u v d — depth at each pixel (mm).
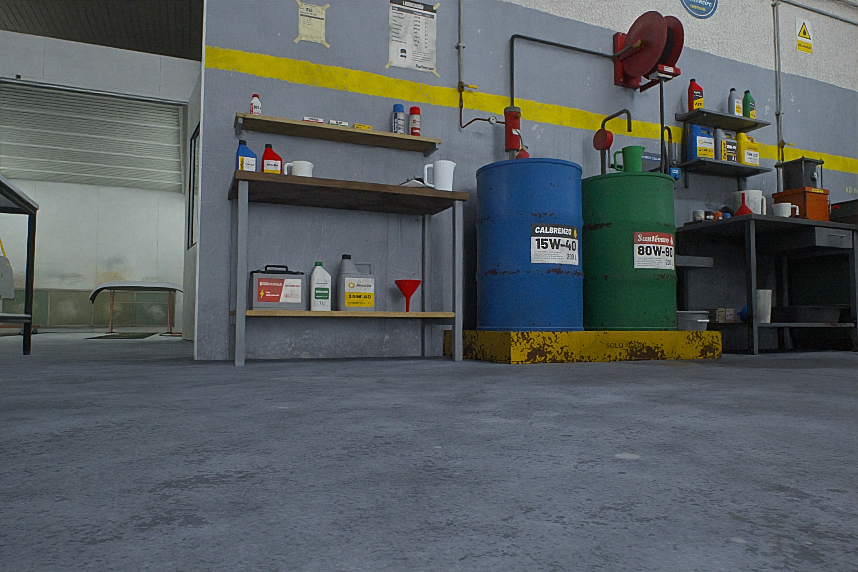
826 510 587
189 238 6175
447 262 3476
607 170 3973
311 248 3168
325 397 1477
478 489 662
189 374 2112
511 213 2978
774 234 4117
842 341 4227
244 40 3085
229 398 1448
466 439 948
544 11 3839
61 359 2915
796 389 1686
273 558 465
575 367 2528
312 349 3143
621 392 1606
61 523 541
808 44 4857
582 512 581
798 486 674
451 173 3023
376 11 3382
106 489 653
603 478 710
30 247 3330
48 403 1339
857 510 586
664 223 3238
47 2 8108
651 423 1105
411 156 3421
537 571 442
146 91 6369
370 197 2937
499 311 2996
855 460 803
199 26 8781
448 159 3513
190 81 6549
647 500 621
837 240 3930
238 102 3058
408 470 747
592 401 1418
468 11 3618
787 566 450
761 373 2238
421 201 3029
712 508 594
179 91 6500
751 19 4606
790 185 4234
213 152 2998
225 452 845
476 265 3550
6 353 3435
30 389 1613
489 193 3081
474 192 3570
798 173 4196
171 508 588
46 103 6595
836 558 465
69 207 10454
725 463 787
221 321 2972
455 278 2973
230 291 2940
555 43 3810
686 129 4240
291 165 3022
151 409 1257
